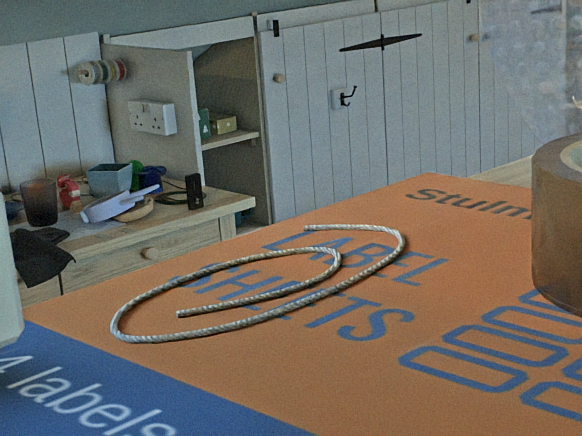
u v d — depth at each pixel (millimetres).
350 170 3669
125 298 379
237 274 397
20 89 2754
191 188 2510
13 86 2739
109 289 389
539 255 356
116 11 2792
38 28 2683
